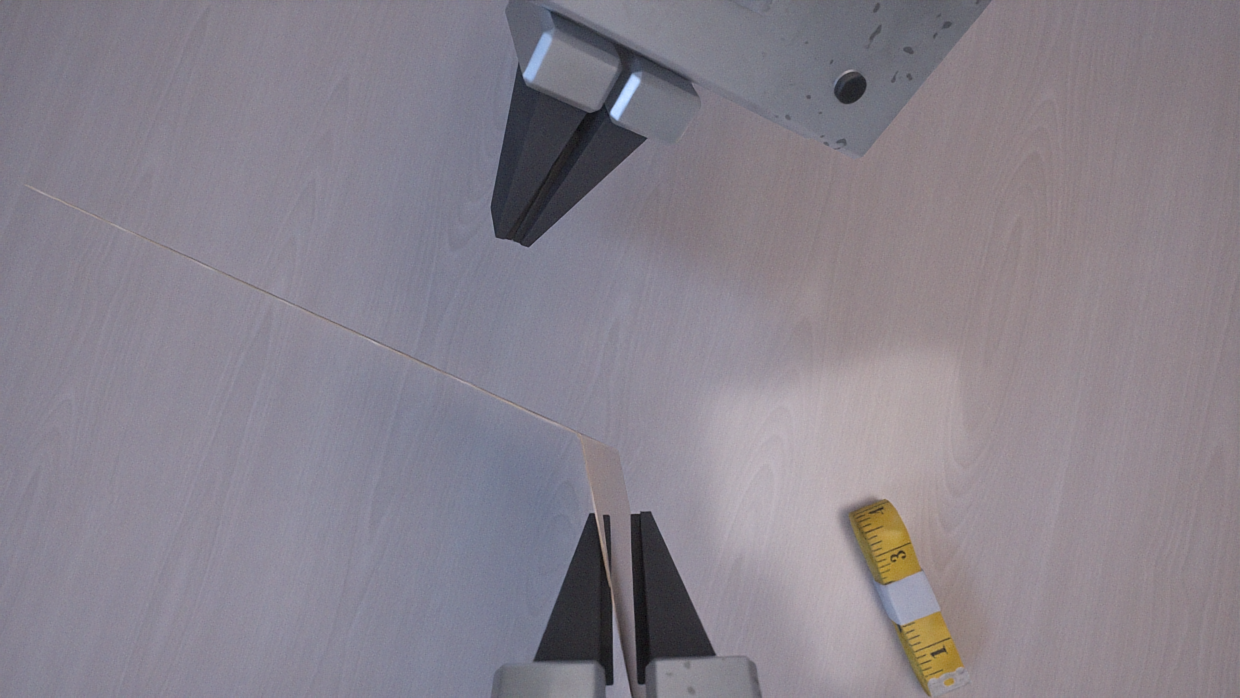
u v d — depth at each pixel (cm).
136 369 43.2
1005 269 41.4
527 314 42.4
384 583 40.7
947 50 14.2
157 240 44.2
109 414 42.8
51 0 46.9
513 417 41.6
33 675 41.0
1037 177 42.1
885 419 40.6
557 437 41.4
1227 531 38.9
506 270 42.9
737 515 40.3
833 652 39.0
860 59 13.9
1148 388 40.1
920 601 37.1
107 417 42.8
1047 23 43.3
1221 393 39.9
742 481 40.5
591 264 42.7
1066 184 41.9
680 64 13.2
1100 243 41.4
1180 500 39.2
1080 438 39.9
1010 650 38.6
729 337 41.7
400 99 44.7
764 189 42.8
